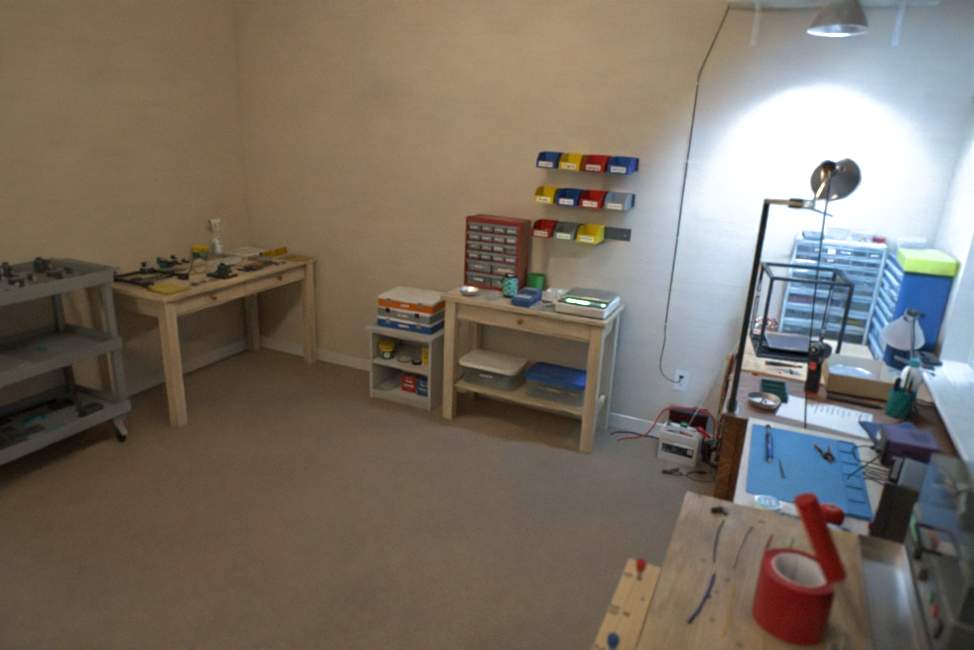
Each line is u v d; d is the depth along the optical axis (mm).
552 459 3409
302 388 4129
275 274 4070
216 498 2948
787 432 2087
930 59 2753
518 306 3420
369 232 4160
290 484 3082
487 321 3544
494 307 3456
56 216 3363
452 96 3687
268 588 2415
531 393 3656
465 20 3542
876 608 1131
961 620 945
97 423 3222
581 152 3466
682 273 3411
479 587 2468
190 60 3930
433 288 4070
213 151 4197
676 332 3506
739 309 3339
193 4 3885
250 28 4133
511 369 3646
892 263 2756
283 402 3924
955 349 2468
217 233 4338
